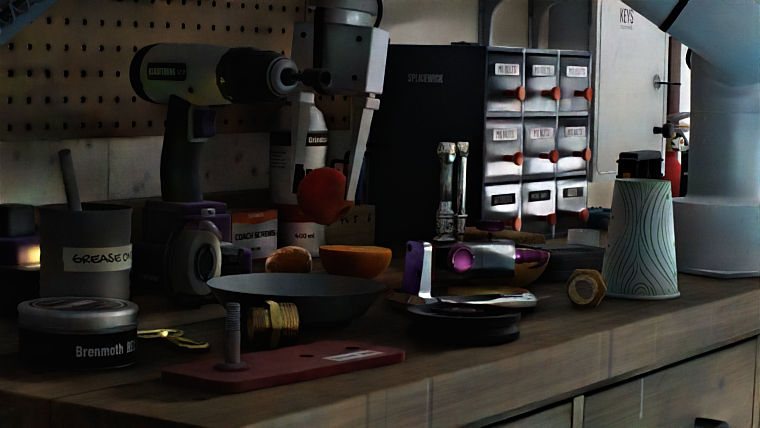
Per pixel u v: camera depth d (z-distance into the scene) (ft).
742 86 6.017
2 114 5.190
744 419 5.900
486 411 4.091
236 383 3.610
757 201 6.028
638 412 5.118
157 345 4.205
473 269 4.917
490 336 4.332
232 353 3.739
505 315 4.381
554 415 4.644
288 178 6.168
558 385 4.403
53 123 5.384
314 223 6.202
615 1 8.328
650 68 8.726
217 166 6.240
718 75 5.870
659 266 5.275
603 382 4.892
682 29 5.640
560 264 5.651
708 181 6.011
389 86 6.805
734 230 5.929
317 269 5.880
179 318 4.657
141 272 5.228
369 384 3.755
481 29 7.752
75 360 3.806
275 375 3.698
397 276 5.726
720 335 5.341
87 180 5.662
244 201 6.249
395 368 3.964
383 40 5.957
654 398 5.212
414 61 6.735
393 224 6.836
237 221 5.905
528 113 6.884
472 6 7.693
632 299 5.273
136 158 5.862
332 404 3.540
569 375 4.453
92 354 3.814
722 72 5.735
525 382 4.248
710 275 5.909
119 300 4.019
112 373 3.805
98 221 4.237
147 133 5.770
